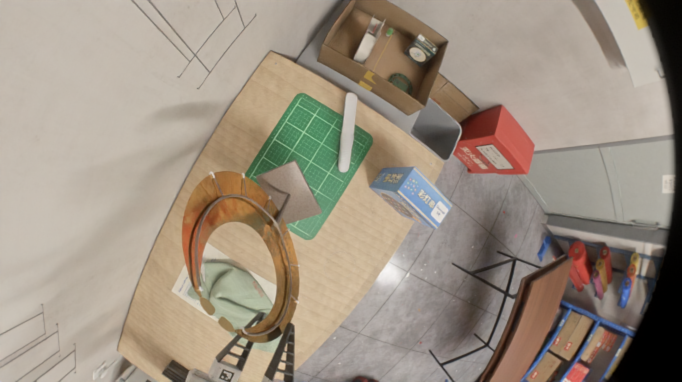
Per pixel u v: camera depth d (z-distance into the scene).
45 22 0.076
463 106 1.068
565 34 0.293
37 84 0.099
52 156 0.148
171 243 0.525
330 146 0.531
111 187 0.276
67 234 0.204
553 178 0.997
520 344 0.577
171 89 0.304
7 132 0.082
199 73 0.347
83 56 0.135
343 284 0.522
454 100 1.079
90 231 0.256
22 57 0.071
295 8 0.506
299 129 0.532
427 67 0.783
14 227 0.107
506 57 0.612
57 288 0.192
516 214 1.380
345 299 0.520
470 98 1.014
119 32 0.159
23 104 0.091
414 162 0.533
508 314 1.339
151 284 0.519
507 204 1.384
